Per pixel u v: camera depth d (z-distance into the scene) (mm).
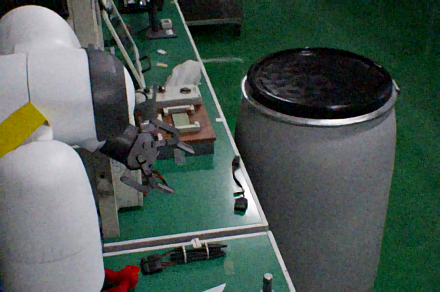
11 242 660
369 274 2106
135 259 1468
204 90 2184
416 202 2962
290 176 1827
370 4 5201
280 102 1771
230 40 4600
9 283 692
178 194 1678
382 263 2617
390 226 2816
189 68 2177
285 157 1810
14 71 682
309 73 1941
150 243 1528
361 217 1918
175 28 2663
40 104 678
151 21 2588
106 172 1436
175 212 1614
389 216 2875
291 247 1953
